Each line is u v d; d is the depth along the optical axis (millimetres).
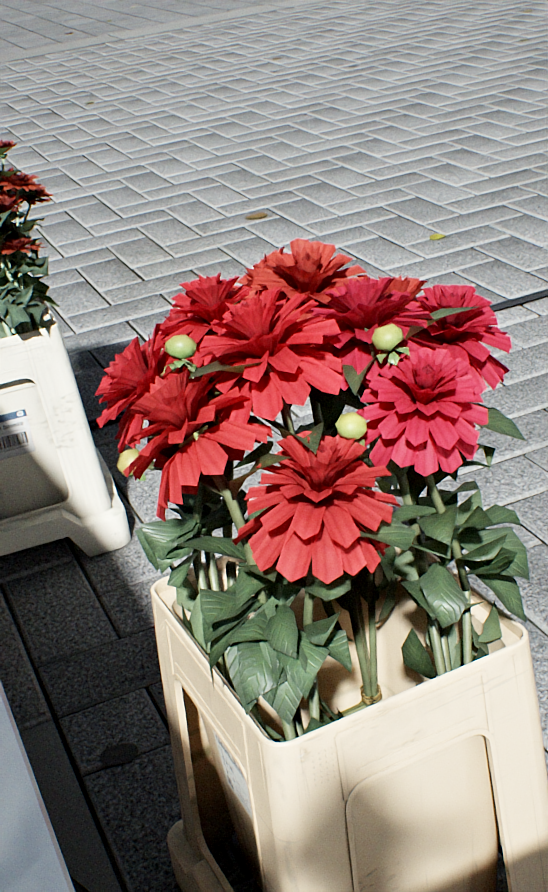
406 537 715
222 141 3863
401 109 3945
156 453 745
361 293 749
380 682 1087
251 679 757
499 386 1985
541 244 2581
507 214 2797
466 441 713
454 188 3043
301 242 839
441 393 728
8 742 517
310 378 721
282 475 711
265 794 807
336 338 748
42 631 1513
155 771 1256
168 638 938
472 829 916
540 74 4159
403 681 1047
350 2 6469
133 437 724
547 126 3494
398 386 730
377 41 5217
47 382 1560
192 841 1066
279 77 4754
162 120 4289
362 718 795
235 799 994
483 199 2926
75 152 4002
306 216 2991
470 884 946
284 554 698
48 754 1304
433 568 821
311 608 769
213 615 757
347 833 823
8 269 1487
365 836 861
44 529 1617
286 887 828
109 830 1189
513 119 3625
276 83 4643
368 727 800
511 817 892
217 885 1005
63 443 1598
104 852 1165
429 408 712
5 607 1576
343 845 825
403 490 811
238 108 4303
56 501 1663
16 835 467
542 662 1332
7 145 1581
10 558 1685
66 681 1415
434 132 3603
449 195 2995
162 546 869
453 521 747
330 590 726
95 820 1211
